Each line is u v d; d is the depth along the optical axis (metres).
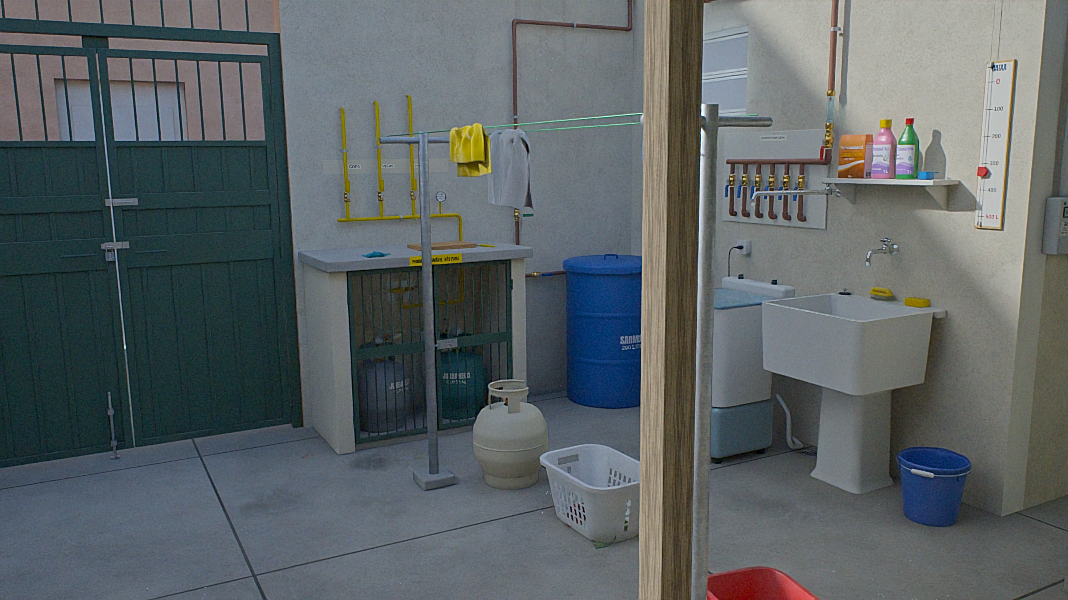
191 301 4.598
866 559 3.259
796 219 4.482
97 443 4.479
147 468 4.333
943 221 3.738
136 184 4.383
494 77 5.198
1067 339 3.669
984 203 3.549
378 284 5.039
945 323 3.776
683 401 1.898
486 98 5.193
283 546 3.435
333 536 3.521
